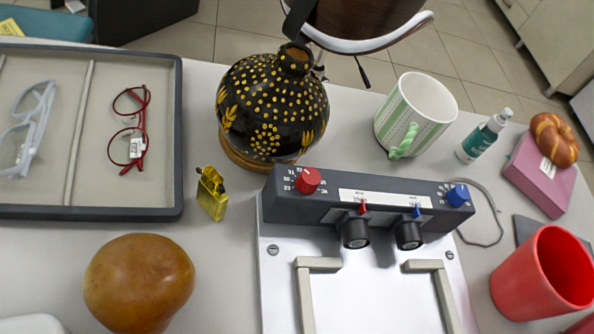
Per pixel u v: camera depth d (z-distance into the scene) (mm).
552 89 2442
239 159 448
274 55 422
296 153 421
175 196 385
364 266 422
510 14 2775
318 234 427
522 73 2558
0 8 800
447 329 406
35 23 810
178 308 299
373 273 421
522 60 2686
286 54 376
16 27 771
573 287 430
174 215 374
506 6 2818
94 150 400
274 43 1832
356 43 1031
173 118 451
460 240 501
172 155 424
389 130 517
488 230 528
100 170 390
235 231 409
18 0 1483
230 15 1854
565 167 615
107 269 282
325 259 399
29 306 300
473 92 2172
